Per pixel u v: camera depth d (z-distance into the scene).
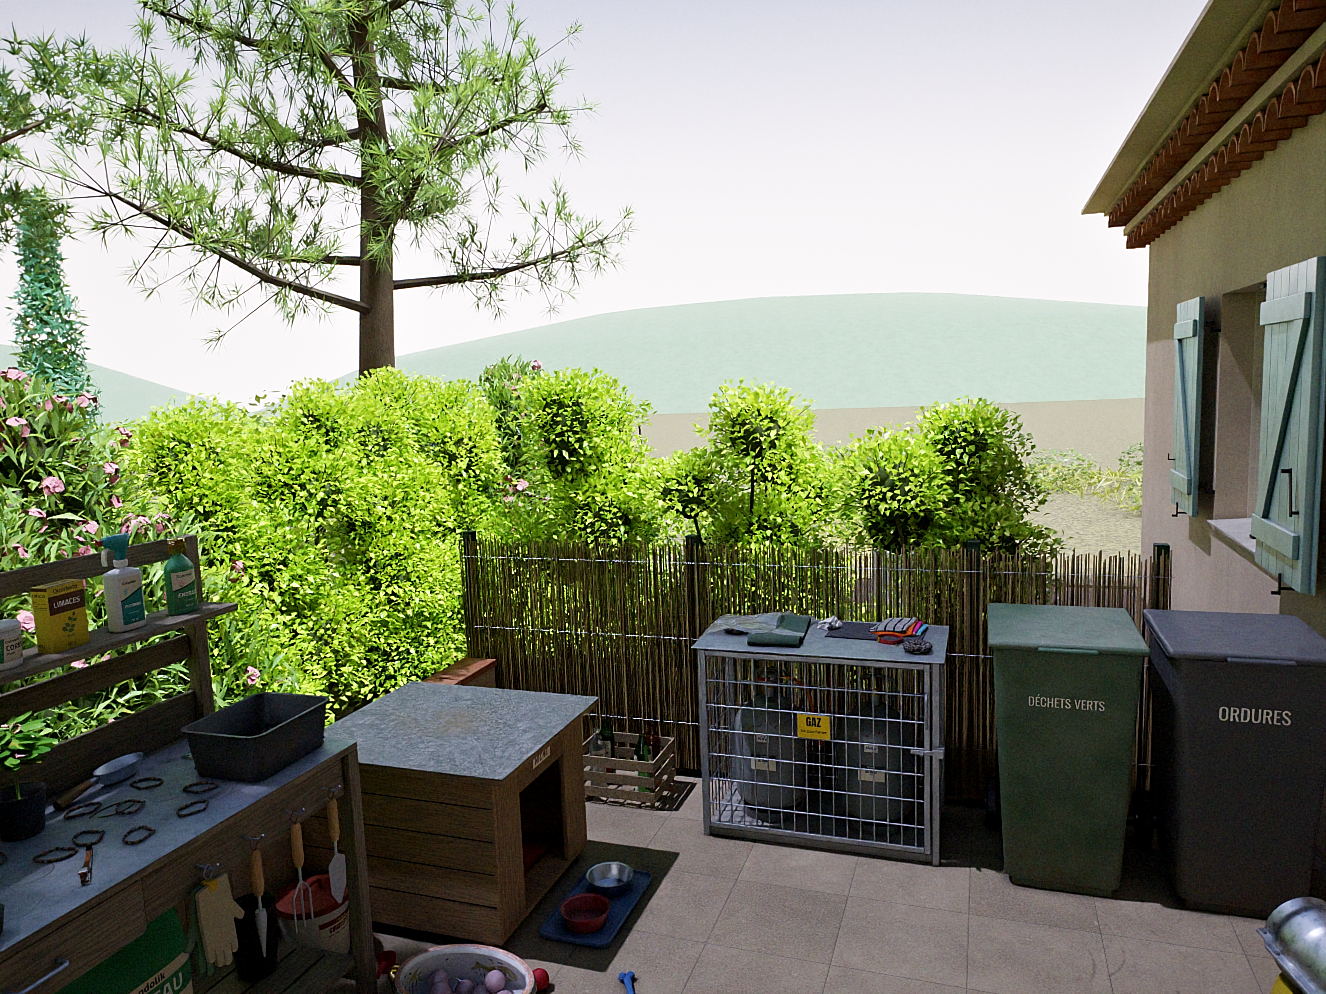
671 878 3.391
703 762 3.665
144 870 1.946
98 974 2.112
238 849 2.220
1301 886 2.939
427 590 4.581
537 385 4.716
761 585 4.042
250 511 3.765
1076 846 3.151
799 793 3.715
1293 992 2.400
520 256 7.555
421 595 4.529
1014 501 4.257
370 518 4.523
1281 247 3.848
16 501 2.986
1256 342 4.778
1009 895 3.195
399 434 5.004
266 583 3.870
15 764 2.052
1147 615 3.348
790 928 3.054
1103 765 3.072
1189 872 3.045
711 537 4.729
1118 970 2.776
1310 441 3.215
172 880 2.040
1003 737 3.171
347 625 4.175
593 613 4.343
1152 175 5.206
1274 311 3.522
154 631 2.416
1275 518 3.565
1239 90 3.685
